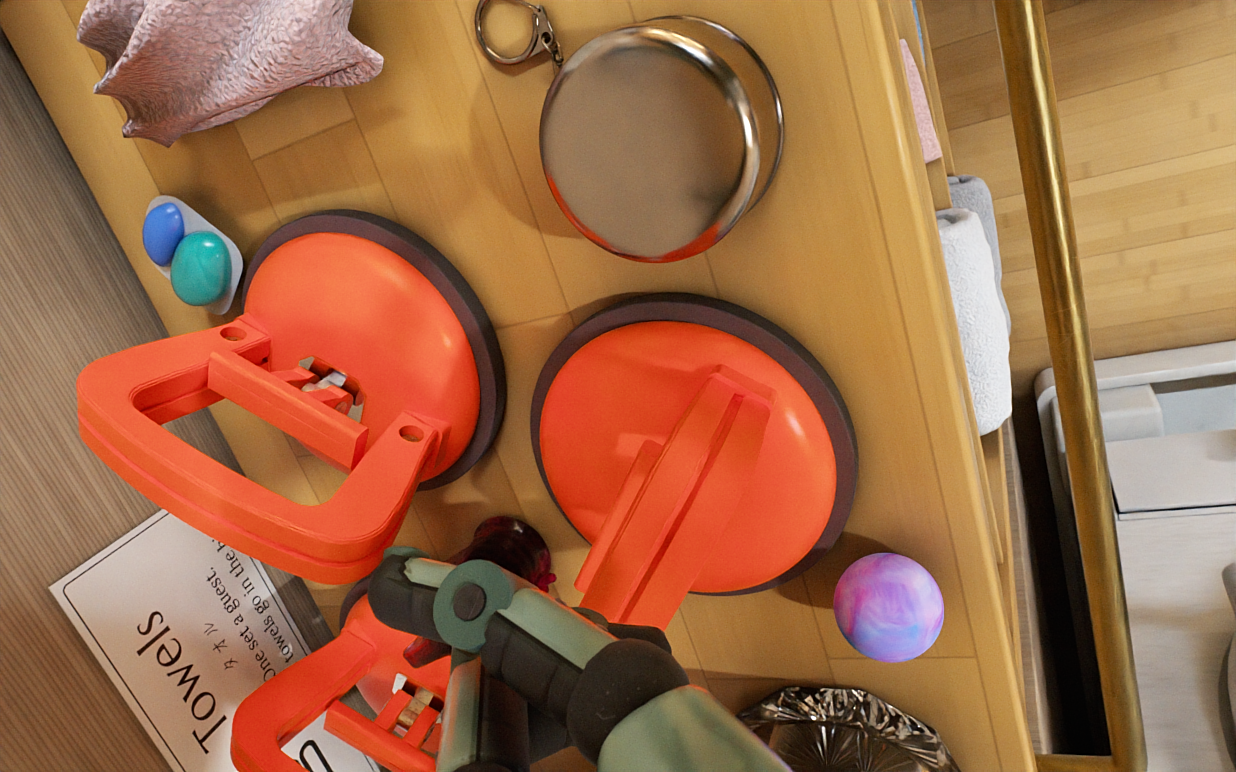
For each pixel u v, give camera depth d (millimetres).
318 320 296
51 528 325
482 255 291
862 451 272
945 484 267
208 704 371
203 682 371
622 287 277
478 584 129
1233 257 917
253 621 399
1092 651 1182
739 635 327
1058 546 1143
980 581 278
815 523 269
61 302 342
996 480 692
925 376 254
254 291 310
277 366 314
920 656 300
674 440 196
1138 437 922
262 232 323
